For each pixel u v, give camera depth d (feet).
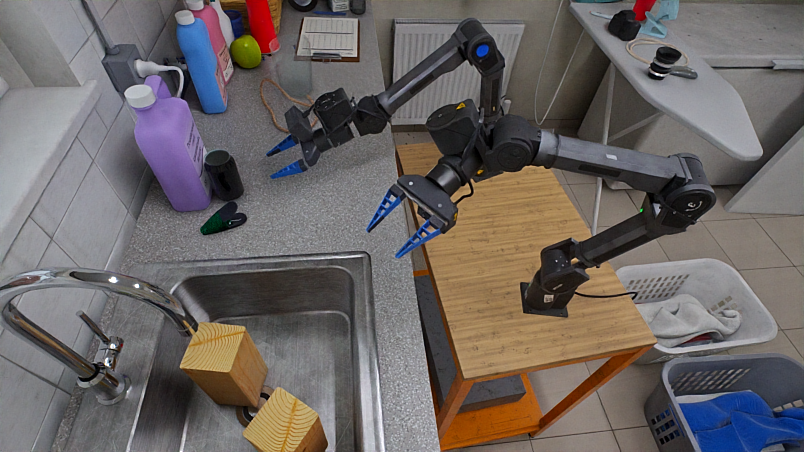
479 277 3.184
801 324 6.344
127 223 3.111
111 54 2.922
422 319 5.148
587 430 5.189
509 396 4.610
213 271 2.863
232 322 3.236
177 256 2.933
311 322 3.275
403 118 8.116
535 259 3.325
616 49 5.518
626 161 1.978
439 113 2.048
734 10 6.837
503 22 6.947
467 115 1.912
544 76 8.118
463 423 4.688
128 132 3.192
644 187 2.035
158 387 2.488
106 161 2.885
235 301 3.117
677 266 5.844
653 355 5.309
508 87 8.220
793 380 5.025
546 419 4.576
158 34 3.799
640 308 5.878
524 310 3.006
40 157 2.233
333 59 4.728
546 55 7.771
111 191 2.925
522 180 3.906
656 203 2.265
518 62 7.818
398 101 3.015
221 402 2.809
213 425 2.764
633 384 5.596
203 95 3.810
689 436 4.367
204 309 3.092
